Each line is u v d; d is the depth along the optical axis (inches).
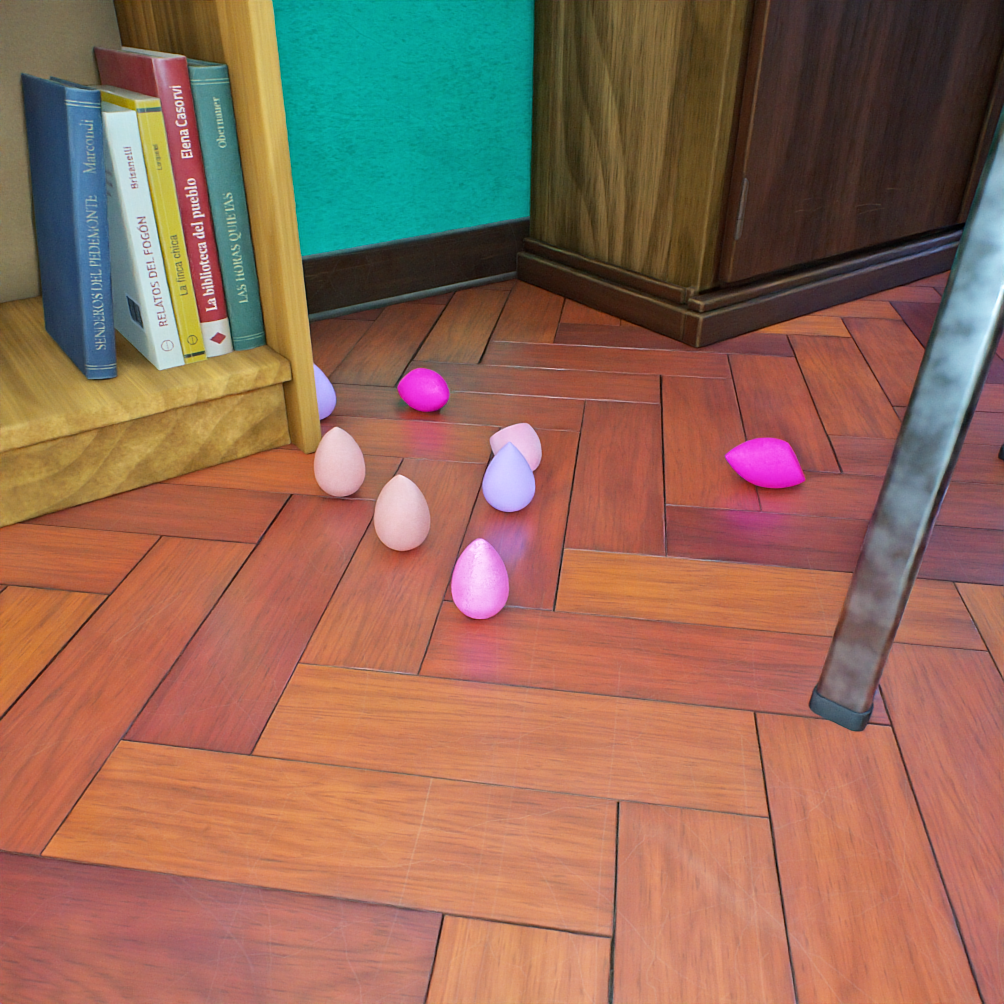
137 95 26.07
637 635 22.48
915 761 18.84
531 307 45.40
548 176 46.15
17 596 23.90
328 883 16.27
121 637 22.40
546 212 47.12
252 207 28.05
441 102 43.33
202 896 16.03
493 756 18.95
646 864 16.63
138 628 22.72
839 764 18.77
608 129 41.78
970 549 25.92
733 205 38.65
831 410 34.42
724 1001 14.39
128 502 28.24
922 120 43.95
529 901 15.96
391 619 23.03
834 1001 14.39
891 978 14.72
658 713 20.08
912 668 21.40
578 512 27.72
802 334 41.90
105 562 25.30
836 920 15.64
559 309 45.13
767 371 37.88
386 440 32.10
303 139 39.99
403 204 44.43
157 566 25.14
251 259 29.02
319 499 28.42
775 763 18.79
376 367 38.23
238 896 16.03
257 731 19.59
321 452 27.57
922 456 17.45
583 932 15.48
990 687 20.83
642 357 39.29
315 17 38.08
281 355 29.79
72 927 15.51
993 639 22.36
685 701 20.40
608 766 18.71
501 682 20.96
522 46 44.73
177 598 23.83
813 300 44.04
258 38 24.34
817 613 23.28
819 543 26.20
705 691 20.69
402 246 44.92
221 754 18.99
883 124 42.15
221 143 26.86
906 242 48.53
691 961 14.98
